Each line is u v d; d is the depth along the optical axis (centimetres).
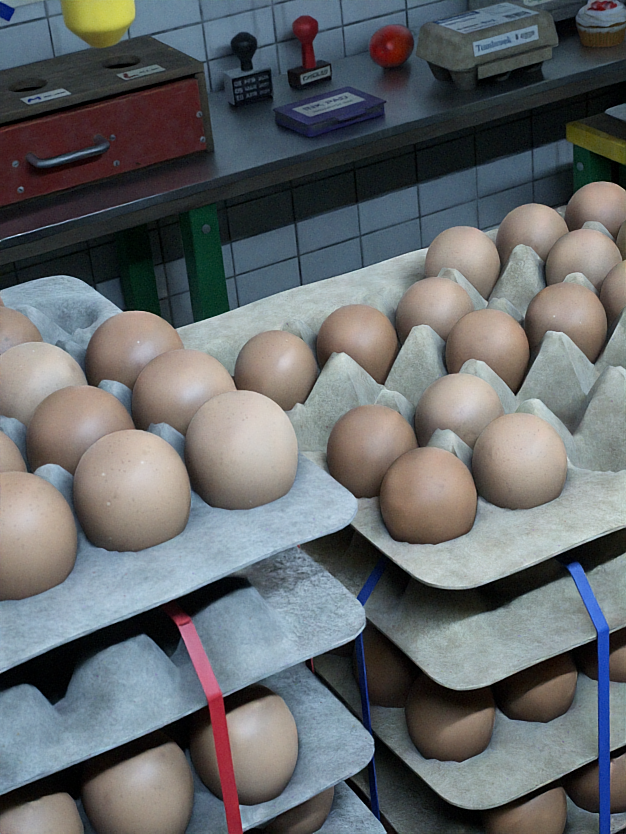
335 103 195.0
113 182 183.9
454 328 82.9
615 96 242.9
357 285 94.1
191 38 204.7
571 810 80.4
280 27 210.4
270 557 71.0
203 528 63.6
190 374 67.6
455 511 70.3
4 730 60.3
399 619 74.4
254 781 66.9
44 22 194.4
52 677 66.4
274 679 74.3
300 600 68.1
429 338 83.6
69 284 85.2
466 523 71.1
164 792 64.9
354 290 93.6
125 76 182.5
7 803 63.1
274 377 81.5
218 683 63.7
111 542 62.6
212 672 62.7
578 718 78.1
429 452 71.1
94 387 67.3
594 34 208.6
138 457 62.0
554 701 78.1
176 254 215.9
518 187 240.5
